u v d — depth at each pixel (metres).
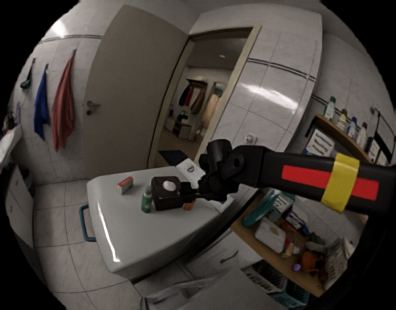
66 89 0.469
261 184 0.149
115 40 0.469
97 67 0.532
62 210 0.616
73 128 0.717
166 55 0.902
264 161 0.146
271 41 0.417
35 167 0.444
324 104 0.441
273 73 0.486
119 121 1.009
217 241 0.559
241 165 0.169
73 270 0.273
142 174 0.544
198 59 2.600
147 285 0.546
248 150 0.169
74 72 0.457
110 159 1.146
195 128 3.627
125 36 0.499
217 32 0.680
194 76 3.438
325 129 0.444
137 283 0.526
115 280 0.454
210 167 0.253
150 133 1.407
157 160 2.186
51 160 0.638
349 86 0.239
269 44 0.435
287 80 0.444
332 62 0.272
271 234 0.412
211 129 0.820
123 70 0.727
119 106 0.920
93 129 0.826
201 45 1.708
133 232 0.296
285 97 0.477
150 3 0.368
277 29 0.350
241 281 0.215
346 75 0.223
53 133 0.524
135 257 0.234
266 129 0.580
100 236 0.238
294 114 0.463
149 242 0.293
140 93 1.004
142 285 0.528
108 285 0.378
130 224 0.314
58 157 0.710
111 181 0.420
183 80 3.693
